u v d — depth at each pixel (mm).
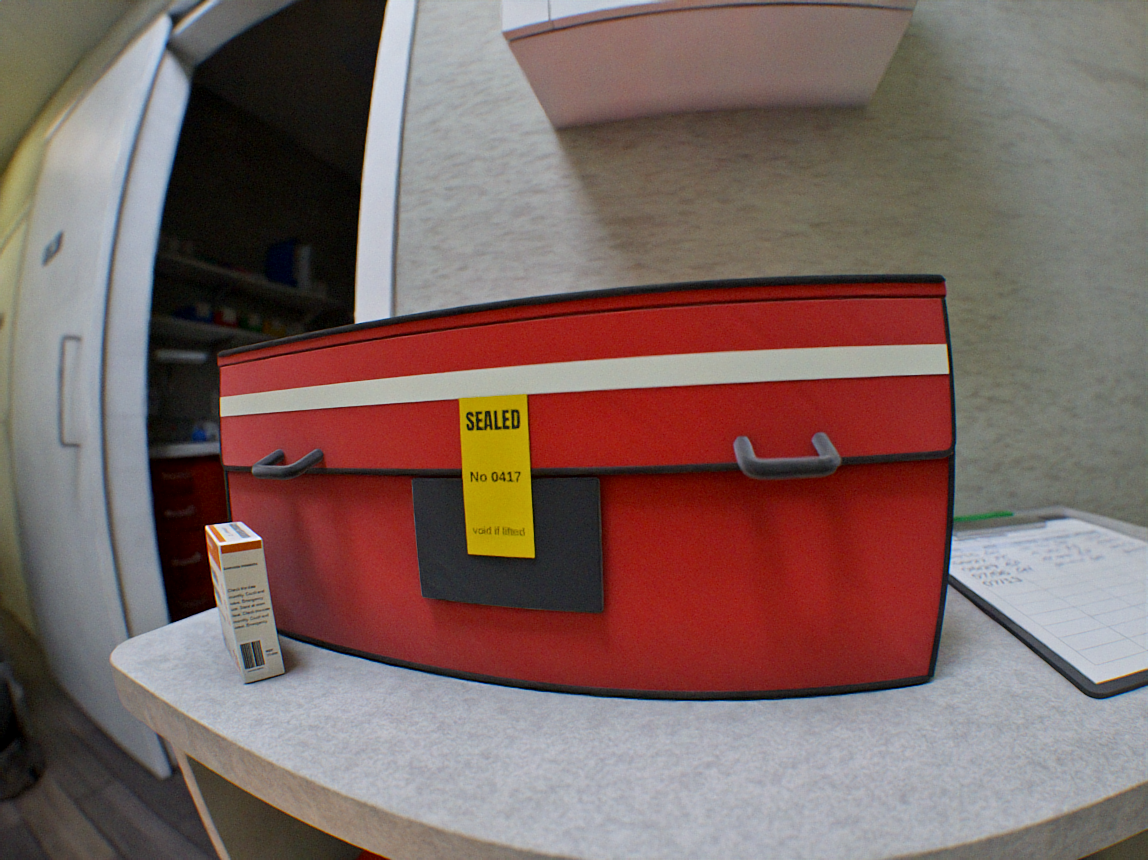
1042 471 384
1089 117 335
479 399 207
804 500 177
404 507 223
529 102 545
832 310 169
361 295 594
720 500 186
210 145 1835
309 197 2634
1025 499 391
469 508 208
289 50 1667
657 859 100
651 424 189
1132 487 338
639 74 425
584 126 526
